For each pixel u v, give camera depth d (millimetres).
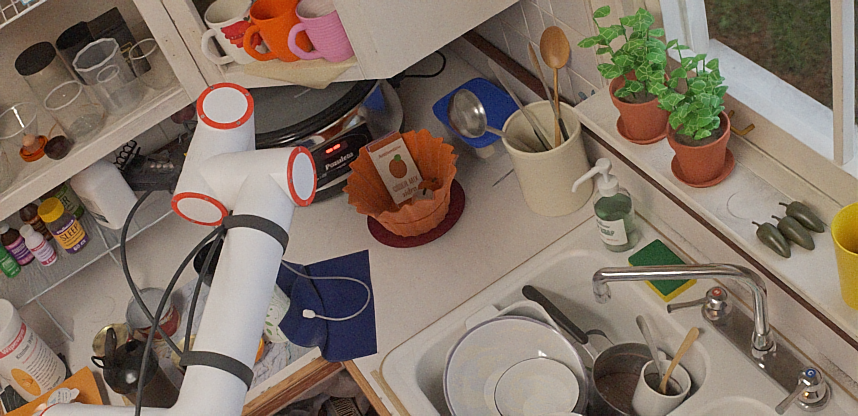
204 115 1383
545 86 1756
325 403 2613
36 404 1852
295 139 1910
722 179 1411
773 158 1424
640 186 1762
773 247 1308
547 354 1712
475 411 1660
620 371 1726
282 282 1913
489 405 1685
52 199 1879
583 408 1642
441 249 1868
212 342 1174
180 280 2016
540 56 1887
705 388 1501
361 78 1700
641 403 1611
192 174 1342
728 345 1540
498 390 1662
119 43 1799
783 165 1409
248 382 1180
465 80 2187
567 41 1734
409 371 1688
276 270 1265
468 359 1692
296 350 1800
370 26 1609
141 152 2159
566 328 1695
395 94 2052
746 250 1349
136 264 2090
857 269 1148
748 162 1438
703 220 1605
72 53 1825
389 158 1934
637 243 1732
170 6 1679
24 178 1742
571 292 1821
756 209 1375
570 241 1778
